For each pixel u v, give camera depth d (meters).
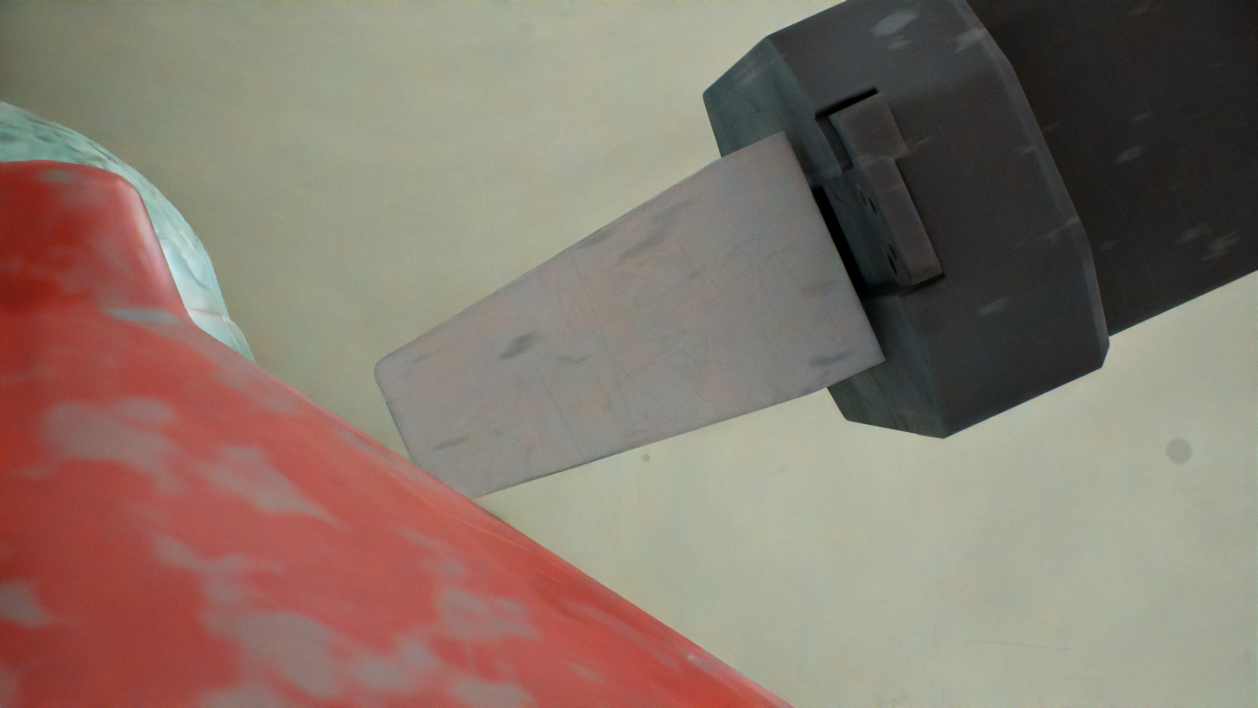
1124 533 1.222
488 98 1.228
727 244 0.391
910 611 1.220
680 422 0.390
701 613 1.219
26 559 0.210
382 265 1.224
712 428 1.222
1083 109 0.387
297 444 0.235
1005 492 1.222
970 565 1.221
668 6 1.230
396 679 0.207
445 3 1.229
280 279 1.224
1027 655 1.219
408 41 1.228
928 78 0.371
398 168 1.226
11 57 1.227
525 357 0.389
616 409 0.390
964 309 0.370
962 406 0.381
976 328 0.372
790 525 1.221
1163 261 0.389
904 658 1.219
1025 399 0.385
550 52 1.229
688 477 1.222
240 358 0.248
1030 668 1.219
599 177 1.227
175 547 0.214
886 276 0.413
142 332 0.242
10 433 0.224
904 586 1.220
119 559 0.211
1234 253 0.391
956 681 1.219
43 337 0.237
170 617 0.206
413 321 1.223
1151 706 1.219
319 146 1.226
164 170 1.225
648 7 1.230
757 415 1.223
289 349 1.223
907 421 0.408
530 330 0.389
